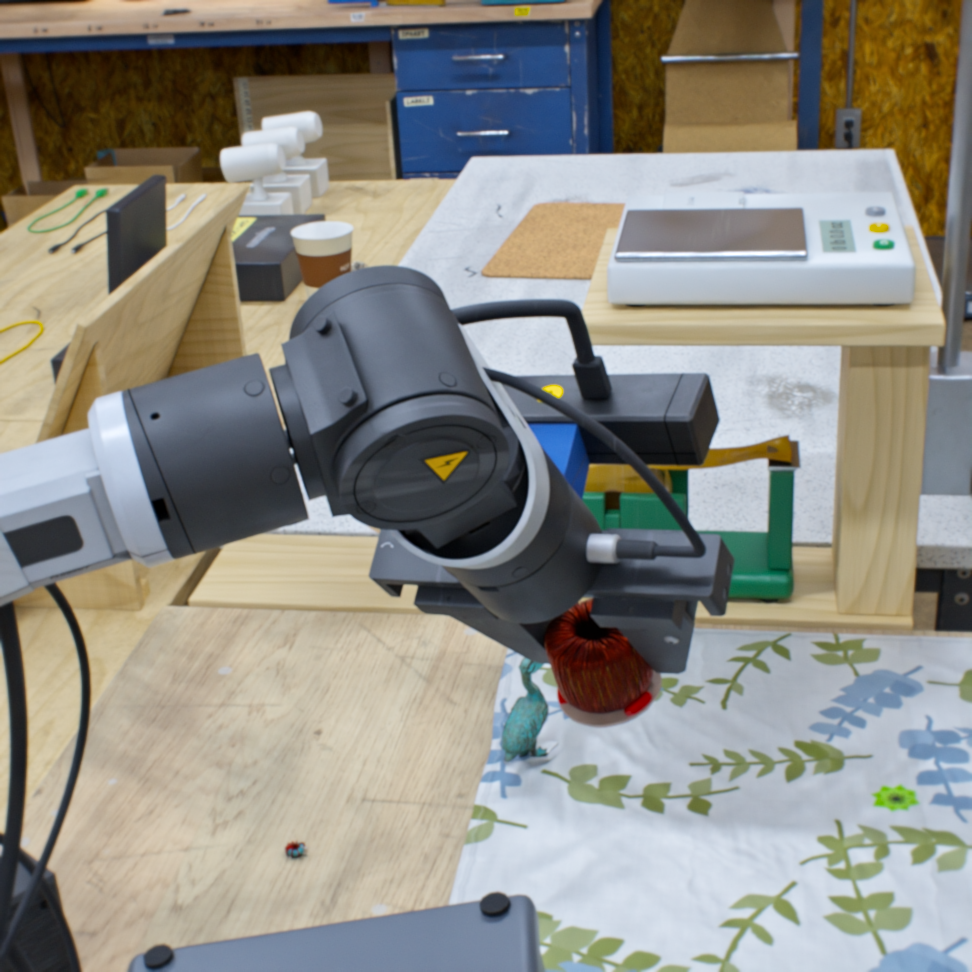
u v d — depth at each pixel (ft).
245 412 1.577
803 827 3.357
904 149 15.199
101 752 3.777
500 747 3.694
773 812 3.410
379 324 1.629
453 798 3.528
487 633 2.230
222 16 12.974
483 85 12.984
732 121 15.090
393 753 3.703
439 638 4.177
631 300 3.725
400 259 7.862
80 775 3.695
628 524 4.199
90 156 16.616
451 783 3.580
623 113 15.493
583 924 3.118
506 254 7.336
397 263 7.802
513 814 3.456
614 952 3.040
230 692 3.991
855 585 4.124
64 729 4.116
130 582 4.641
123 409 1.587
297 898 3.246
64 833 3.493
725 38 14.899
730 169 8.618
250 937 2.663
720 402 5.566
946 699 3.769
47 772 3.940
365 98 15.011
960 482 4.039
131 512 1.562
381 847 3.383
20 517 1.560
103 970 3.082
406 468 1.603
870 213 3.944
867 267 3.598
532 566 1.857
